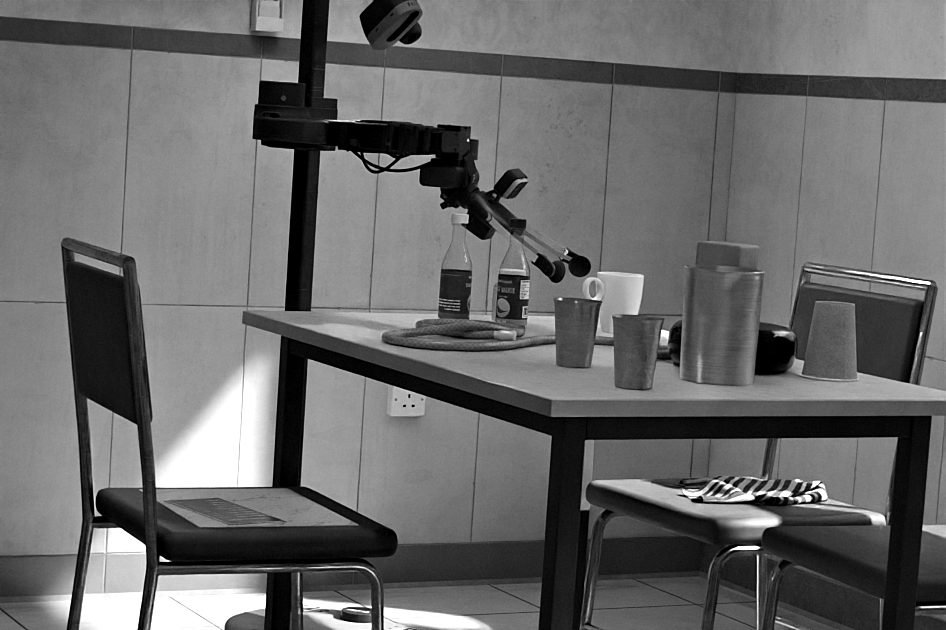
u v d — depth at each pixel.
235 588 5.324
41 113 5.002
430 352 3.590
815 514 4.060
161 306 5.171
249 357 5.278
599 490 4.243
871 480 5.274
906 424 3.449
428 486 5.518
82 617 4.984
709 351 3.399
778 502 4.118
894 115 5.222
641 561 5.808
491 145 5.496
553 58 5.545
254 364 5.286
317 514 3.740
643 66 5.658
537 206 5.568
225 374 5.257
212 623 5.010
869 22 5.308
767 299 5.650
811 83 5.504
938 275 5.076
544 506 5.666
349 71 5.313
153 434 5.195
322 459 5.387
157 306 5.167
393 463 5.470
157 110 5.118
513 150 5.523
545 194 5.574
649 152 5.691
